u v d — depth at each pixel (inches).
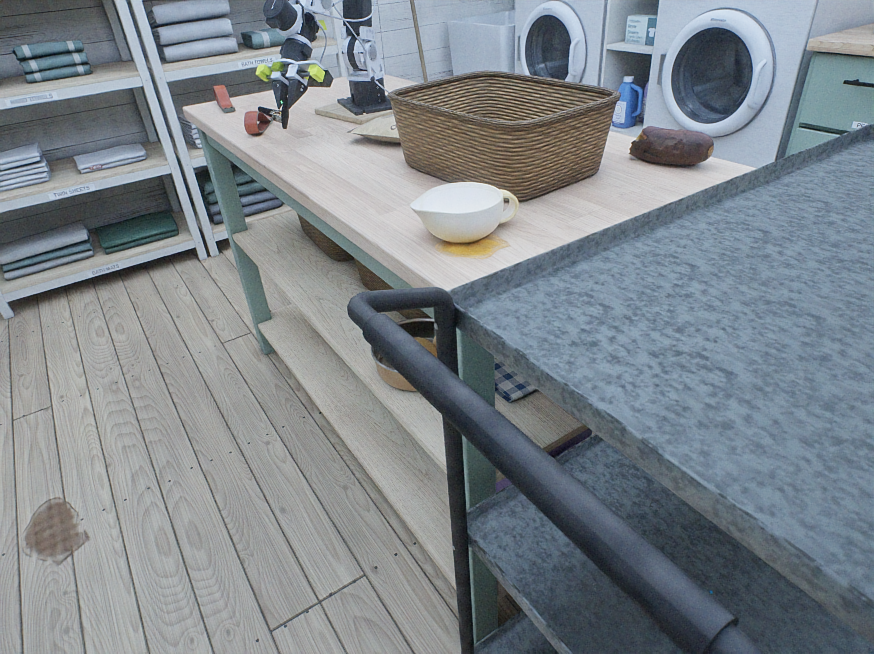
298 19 48.18
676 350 21.53
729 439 17.69
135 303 102.31
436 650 48.86
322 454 68.69
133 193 119.33
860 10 79.94
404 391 46.82
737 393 19.37
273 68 49.56
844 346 21.06
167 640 51.14
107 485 66.89
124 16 91.39
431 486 56.53
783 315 22.93
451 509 29.63
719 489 16.17
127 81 95.38
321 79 48.97
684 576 10.68
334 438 70.79
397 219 36.43
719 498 14.83
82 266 104.53
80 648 51.08
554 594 29.19
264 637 50.78
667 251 28.02
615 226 28.58
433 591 53.30
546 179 37.23
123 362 87.37
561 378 20.63
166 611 53.42
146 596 54.83
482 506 33.06
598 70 106.51
